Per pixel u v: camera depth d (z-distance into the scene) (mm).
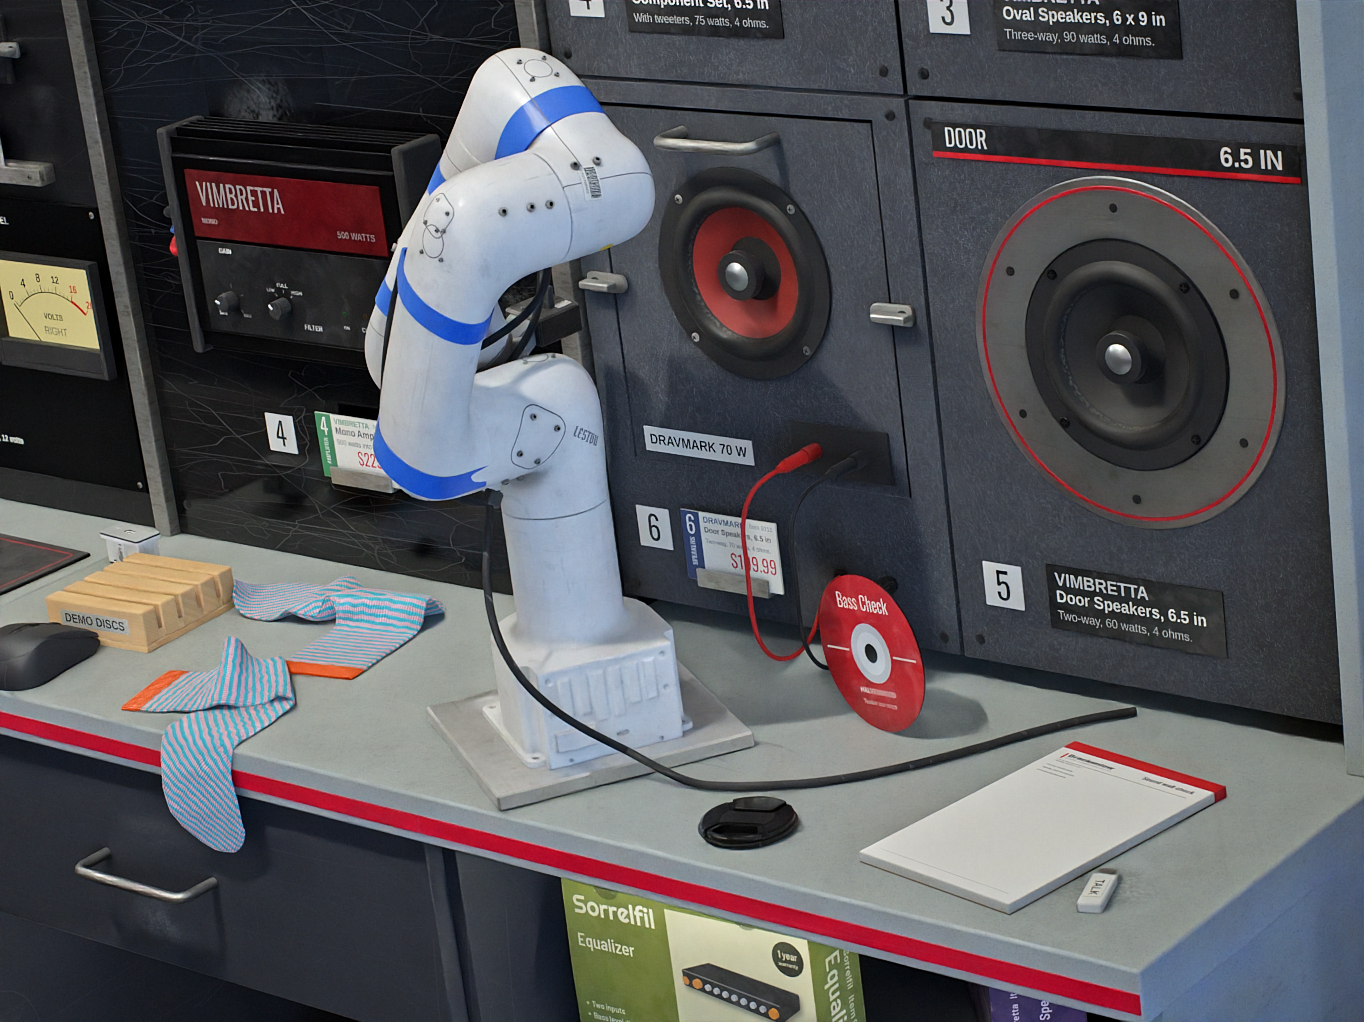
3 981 3140
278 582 3058
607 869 2477
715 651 2781
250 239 2934
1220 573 2472
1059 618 2578
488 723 2663
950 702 2627
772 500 2726
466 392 2428
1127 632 2541
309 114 2921
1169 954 2215
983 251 2514
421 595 2961
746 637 2801
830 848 2412
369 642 2885
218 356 3098
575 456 2548
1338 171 2280
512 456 2513
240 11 2934
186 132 2963
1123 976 2200
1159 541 2497
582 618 2581
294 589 3027
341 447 3009
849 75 2540
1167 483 2474
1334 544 2365
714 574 2766
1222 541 2462
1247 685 2489
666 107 2672
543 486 2553
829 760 2553
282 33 2910
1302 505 2408
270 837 2742
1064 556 2558
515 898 2694
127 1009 3259
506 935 2691
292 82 2921
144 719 2793
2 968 3137
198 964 2860
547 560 2566
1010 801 2429
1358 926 2425
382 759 2657
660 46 2647
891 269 2574
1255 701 2489
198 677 2856
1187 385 2431
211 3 2953
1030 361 2515
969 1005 2729
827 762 2550
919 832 2399
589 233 2398
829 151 2576
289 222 2896
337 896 2712
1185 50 2349
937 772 2510
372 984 2720
